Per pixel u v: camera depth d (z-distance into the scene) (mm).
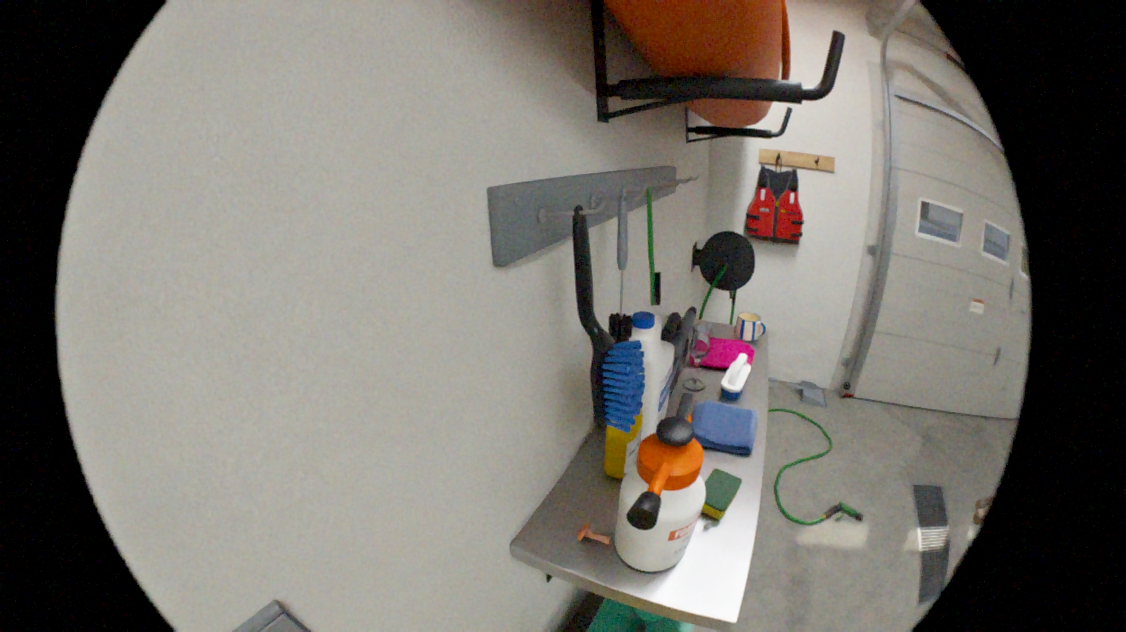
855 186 1756
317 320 257
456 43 320
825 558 1126
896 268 1700
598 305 763
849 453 1659
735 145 2077
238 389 203
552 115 502
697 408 876
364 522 312
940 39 821
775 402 2220
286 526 236
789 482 1589
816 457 1693
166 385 155
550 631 922
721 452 747
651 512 358
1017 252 927
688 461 446
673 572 501
